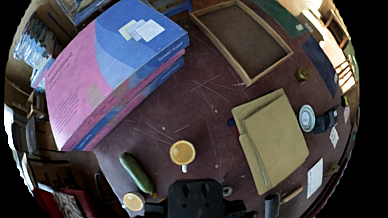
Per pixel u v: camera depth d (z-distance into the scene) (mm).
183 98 426
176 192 100
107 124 369
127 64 283
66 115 266
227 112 399
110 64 290
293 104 377
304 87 388
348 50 833
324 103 353
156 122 413
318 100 362
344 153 225
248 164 345
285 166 296
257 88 410
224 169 351
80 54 321
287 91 393
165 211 155
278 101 356
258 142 332
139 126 414
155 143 394
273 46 444
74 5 1033
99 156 395
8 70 510
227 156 361
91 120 278
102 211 841
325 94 362
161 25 308
